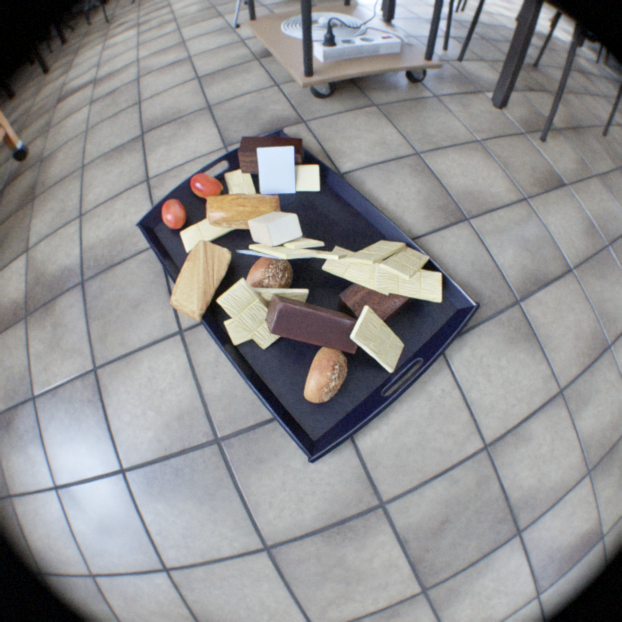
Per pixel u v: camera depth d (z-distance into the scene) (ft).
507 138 2.659
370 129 2.630
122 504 1.652
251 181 2.380
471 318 1.943
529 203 2.388
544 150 2.635
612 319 2.021
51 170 2.670
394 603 1.442
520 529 1.556
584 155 2.673
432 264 2.082
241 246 2.216
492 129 2.693
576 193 2.454
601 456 1.662
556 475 1.660
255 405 1.890
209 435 1.828
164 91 2.989
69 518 1.572
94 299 2.130
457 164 2.501
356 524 1.645
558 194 2.434
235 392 1.916
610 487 1.559
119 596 1.382
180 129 2.702
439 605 1.405
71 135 2.858
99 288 2.159
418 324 2.019
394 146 2.557
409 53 2.601
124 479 1.714
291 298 1.915
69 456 1.738
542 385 1.881
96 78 3.345
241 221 2.155
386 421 1.849
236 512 1.671
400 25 3.531
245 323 1.857
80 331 2.047
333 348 1.729
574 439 1.734
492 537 1.557
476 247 2.226
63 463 1.716
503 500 1.641
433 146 2.568
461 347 1.987
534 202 2.387
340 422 1.816
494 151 2.580
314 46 2.462
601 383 1.853
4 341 2.016
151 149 2.628
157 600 1.408
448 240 2.244
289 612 1.429
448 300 2.069
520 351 1.966
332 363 1.661
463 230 2.274
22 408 1.831
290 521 1.656
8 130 2.310
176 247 2.227
